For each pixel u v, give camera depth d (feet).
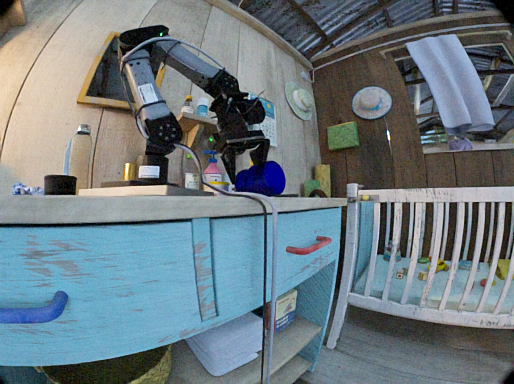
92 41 1.021
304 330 1.562
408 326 1.975
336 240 1.529
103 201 0.382
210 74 1.070
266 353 1.238
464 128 1.852
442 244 2.210
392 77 2.809
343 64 3.712
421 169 2.672
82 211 0.340
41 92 0.798
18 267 0.197
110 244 0.416
